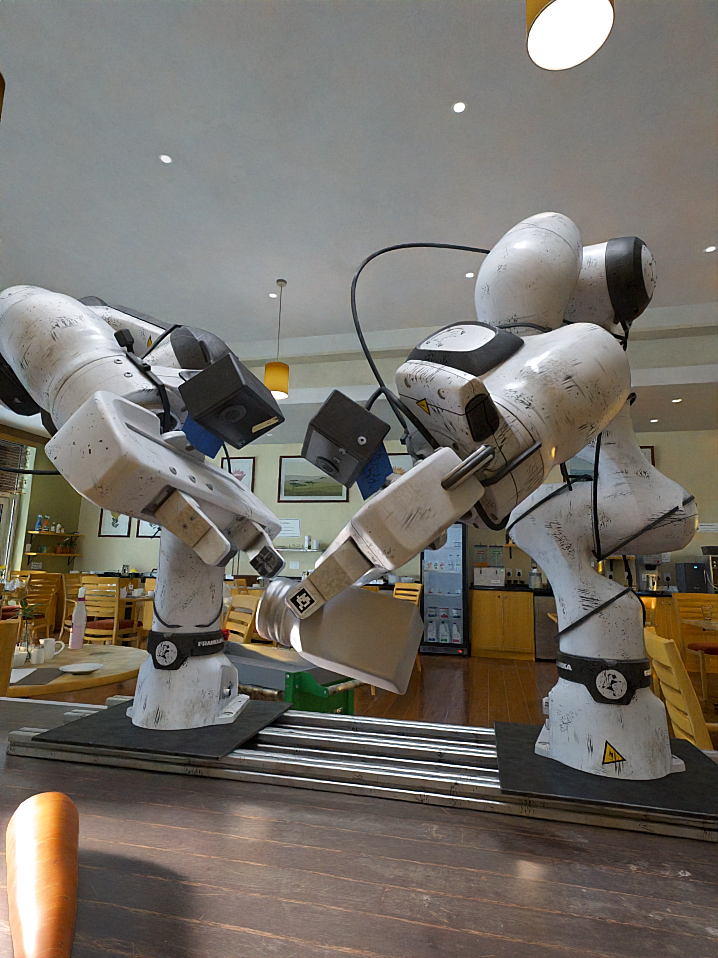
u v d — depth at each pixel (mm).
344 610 311
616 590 735
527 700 4765
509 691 5099
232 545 328
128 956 402
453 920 451
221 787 702
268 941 421
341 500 8465
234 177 4080
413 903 472
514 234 614
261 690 1780
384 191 4183
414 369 347
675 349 6002
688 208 4304
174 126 3628
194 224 4655
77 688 1822
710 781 678
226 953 407
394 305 5976
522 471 358
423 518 268
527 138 3646
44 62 3207
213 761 735
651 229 4569
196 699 842
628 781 667
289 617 322
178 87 3335
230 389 364
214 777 732
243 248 4983
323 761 721
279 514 8706
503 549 7783
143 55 3138
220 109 3482
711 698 5098
